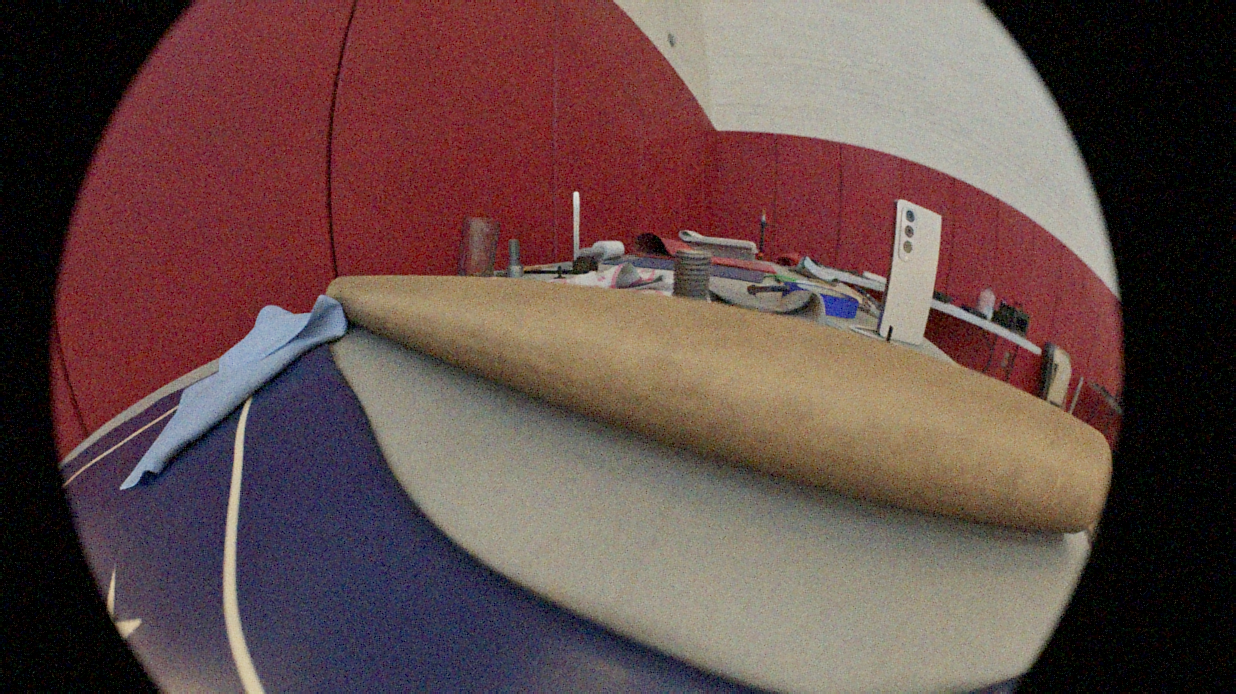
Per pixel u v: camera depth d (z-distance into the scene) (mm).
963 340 1365
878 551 51
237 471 68
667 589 58
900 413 50
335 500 71
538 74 579
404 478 88
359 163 354
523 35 483
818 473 66
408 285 169
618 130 946
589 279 279
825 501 74
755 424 72
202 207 149
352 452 93
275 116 190
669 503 83
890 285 221
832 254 2029
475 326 124
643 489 89
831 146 1641
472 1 330
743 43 1596
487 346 121
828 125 1593
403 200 452
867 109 1274
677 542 70
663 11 1052
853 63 1093
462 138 501
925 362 52
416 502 80
